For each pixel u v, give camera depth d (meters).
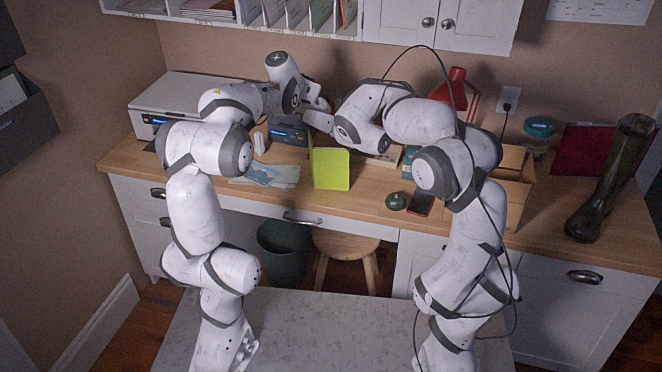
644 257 1.419
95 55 1.701
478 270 1.013
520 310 1.686
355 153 1.799
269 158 1.817
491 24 1.363
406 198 1.630
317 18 1.515
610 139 1.617
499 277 1.079
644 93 1.647
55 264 1.683
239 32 1.929
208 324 1.245
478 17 1.361
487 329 1.410
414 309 1.465
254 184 1.679
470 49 1.415
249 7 1.565
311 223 1.645
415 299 1.097
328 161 1.586
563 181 1.705
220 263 1.115
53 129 1.491
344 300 1.491
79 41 1.618
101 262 1.924
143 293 2.240
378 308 1.468
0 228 1.441
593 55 1.616
